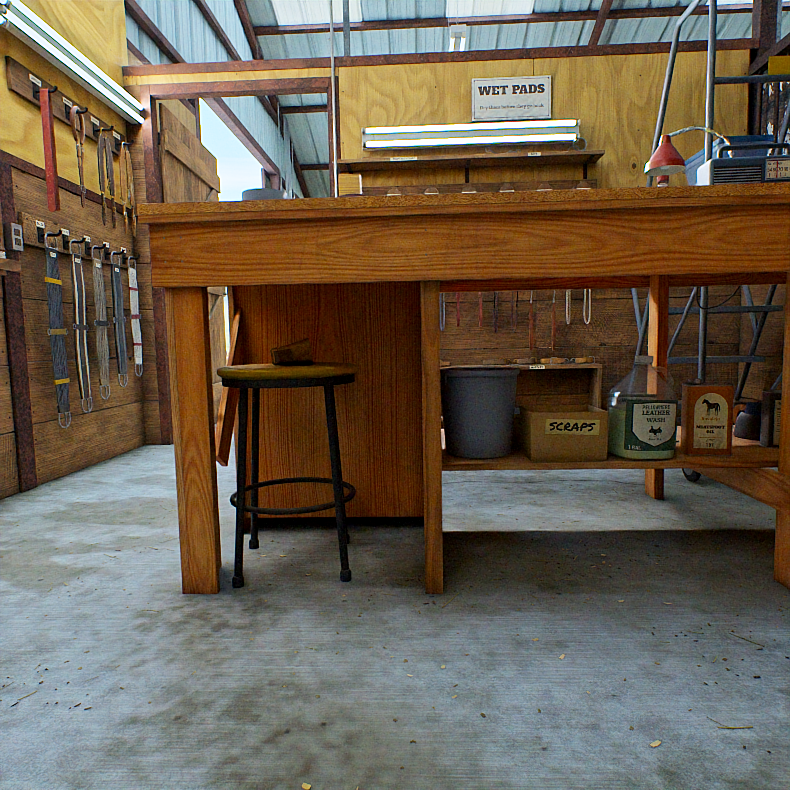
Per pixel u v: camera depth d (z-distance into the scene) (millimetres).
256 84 3383
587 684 1028
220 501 2282
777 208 1261
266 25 6220
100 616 1326
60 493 2461
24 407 2505
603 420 1487
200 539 1418
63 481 2682
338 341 1824
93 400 3057
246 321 1831
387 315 1809
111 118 3285
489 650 1147
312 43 6488
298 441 1861
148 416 3612
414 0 5937
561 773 819
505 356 3473
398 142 3271
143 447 3544
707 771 817
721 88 3271
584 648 1147
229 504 2236
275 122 7295
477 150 3365
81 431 2943
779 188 1238
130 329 3461
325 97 7280
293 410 1852
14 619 1320
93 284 2951
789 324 1371
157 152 3506
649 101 3295
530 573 1519
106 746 894
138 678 1075
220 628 1258
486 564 1586
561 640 1179
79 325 2817
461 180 3386
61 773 839
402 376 1825
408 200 1276
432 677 1059
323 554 1686
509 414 1554
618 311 3417
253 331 1833
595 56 3285
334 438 1481
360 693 1015
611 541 1744
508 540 1772
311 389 1843
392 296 1802
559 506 2118
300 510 1442
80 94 2982
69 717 966
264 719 950
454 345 3481
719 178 1552
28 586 1503
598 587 1425
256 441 1695
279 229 1315
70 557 1705
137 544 1805
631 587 1421
